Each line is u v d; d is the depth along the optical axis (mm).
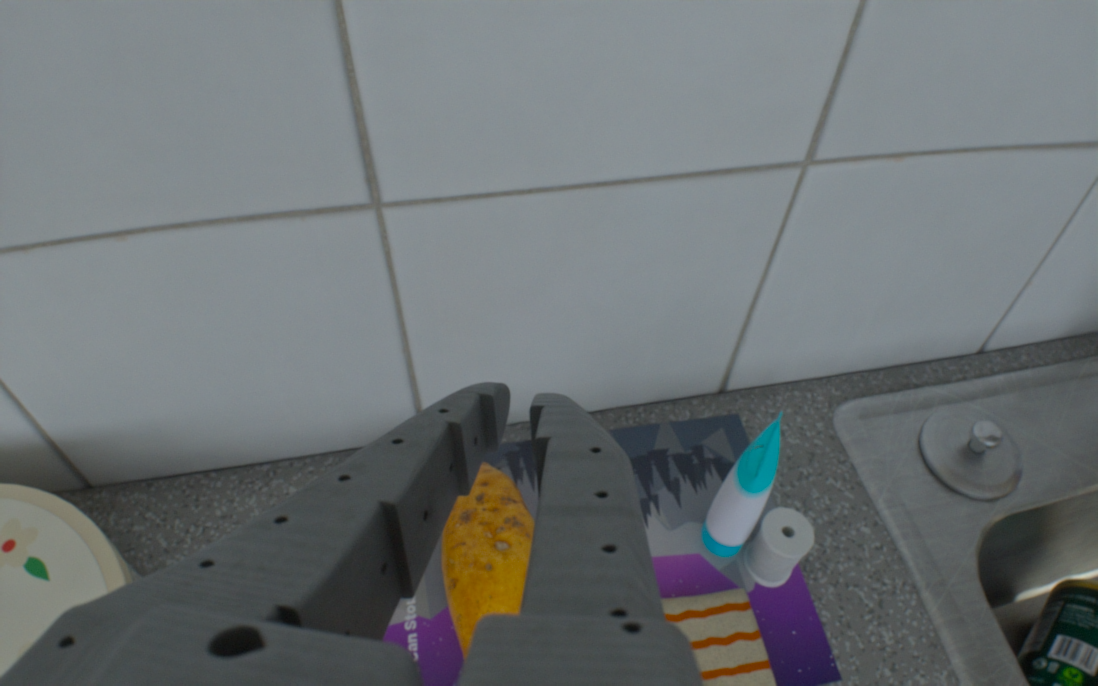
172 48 236
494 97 277
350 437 431
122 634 60
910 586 397
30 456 382
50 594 307
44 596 306
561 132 295
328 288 335
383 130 278
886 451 451
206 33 235
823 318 438
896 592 395
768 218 360
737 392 479
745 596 379
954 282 438
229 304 330
